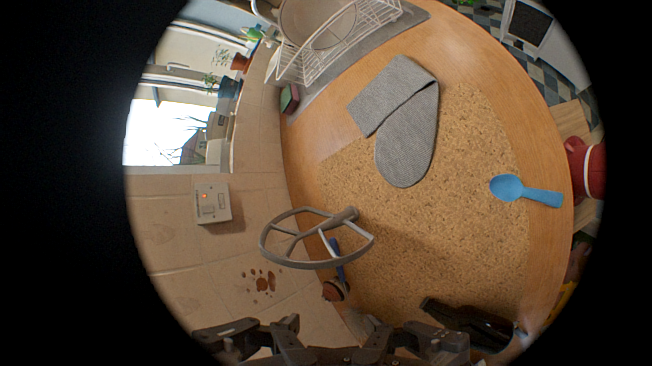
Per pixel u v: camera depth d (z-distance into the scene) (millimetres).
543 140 70
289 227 310
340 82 249
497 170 112
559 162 52
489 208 116
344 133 240
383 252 193
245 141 276
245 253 183
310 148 294
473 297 104
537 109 70
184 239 75
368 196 208
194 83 193
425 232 160
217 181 185
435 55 148
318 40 208
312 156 289
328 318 235
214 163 278
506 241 96
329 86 267
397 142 178
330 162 252
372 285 202
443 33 132
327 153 263
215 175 184
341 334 218
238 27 319
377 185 200
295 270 261
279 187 332
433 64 152
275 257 83
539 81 332
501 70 94
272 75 294
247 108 297
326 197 259
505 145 105
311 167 291
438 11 124
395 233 184
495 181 109
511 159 101
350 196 227
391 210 188
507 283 77
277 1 461
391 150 183
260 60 364
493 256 103
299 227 331
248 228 216
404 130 172
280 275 222
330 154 258
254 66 334
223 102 330
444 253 143
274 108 395
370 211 206
